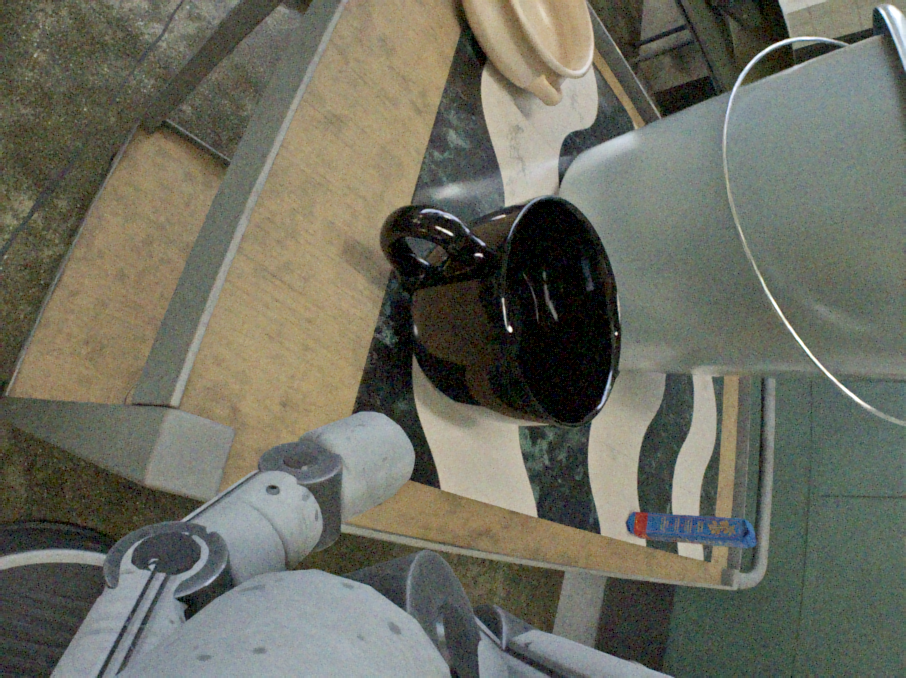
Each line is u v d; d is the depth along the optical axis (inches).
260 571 3.24
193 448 7.58
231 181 9.77
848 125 10.45
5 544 23.98
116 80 36.38
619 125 22.13
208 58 25.15
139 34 37.70
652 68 118.86
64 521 31.87
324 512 4.04
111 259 30.10
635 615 78.79
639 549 20.34
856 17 90.11
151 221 32.04
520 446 14.70
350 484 4.26
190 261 9.44
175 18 39.93
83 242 28.94
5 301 30.49
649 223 14.14
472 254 9.51
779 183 11.58
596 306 12.66
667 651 73.06
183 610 2.63
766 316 12.71
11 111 30.97
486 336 9.33
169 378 7.78
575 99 19.23
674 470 23.40
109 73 35.99
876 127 9.96
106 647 2.19
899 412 66.71
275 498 3.64
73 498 32.49
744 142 12.39
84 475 33.20
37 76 32.19
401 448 4.76
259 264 9.51
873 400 69.97
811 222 11.13
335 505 4.15
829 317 11.65
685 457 24.62
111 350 29.75
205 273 8.55
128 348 30.50
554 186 17.34
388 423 4.84
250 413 9.14
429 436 12.15
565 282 12.90
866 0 86.20
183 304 8.71
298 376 9.92
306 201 10.35
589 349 12.59
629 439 19.97
